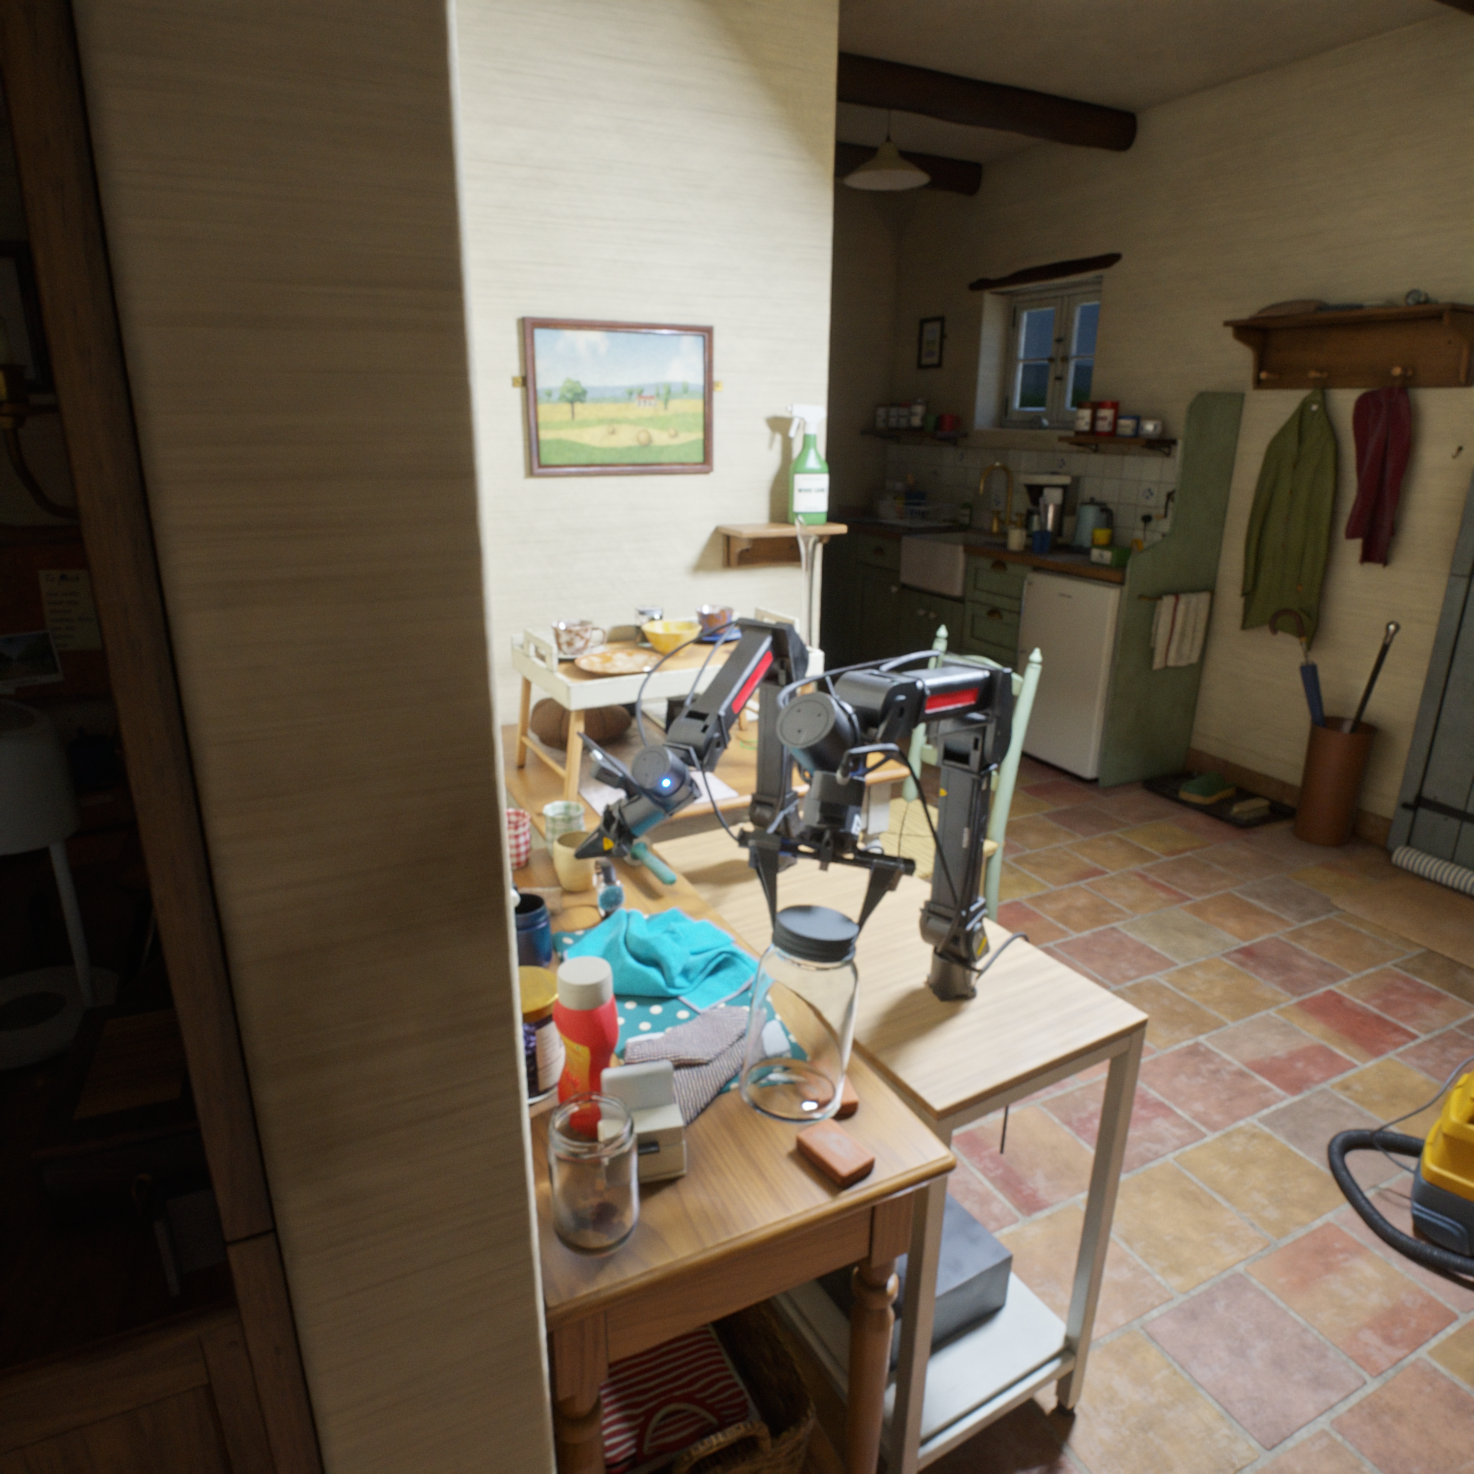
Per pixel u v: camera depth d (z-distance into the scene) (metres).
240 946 0.489
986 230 4.897
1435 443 3.159
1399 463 3.178
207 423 0.419
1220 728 4.051
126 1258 0.755
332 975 0.514
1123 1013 1.260
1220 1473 1.382
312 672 0.467
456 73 0.426
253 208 0.404
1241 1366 1.544
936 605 4.855
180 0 0.373
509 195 2.028
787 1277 0.944
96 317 0.406
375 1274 0.578
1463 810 3.192
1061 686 4.077
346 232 0.421
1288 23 3.062
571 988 0.925
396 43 0.409
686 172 2.174
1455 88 2.957
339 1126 0.540
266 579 0.447
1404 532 3.286
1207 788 3.833
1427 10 2.924
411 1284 0.591
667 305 2.240
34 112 0.378
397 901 0.519
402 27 0.408
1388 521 3.257
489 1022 0.564
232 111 0.391
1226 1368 1.541
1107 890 3.149
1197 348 3.911
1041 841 3.516
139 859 1.445
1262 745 3.884
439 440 0.463
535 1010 0.994
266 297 0.415
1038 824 3.663
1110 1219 1.354
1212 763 4.095
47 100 0.379
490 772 0.522
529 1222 0.619
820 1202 0.899
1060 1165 1.977
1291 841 3.524
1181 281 3.934
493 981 0.558
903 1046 1.192
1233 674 3.962
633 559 2.380
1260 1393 1.499
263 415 0.427
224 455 0.425
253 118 0.395
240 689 0.455
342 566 0.460
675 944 1.251
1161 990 2.592
